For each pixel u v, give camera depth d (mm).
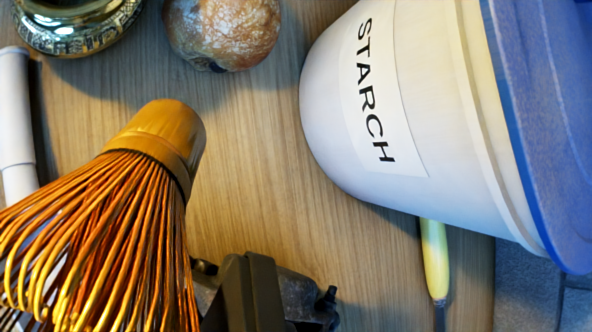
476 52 150
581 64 177
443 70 174
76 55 225
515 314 467
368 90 240
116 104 282
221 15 263
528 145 133
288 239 347
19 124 216
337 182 357
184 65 308
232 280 70
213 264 304
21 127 217
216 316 73
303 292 263
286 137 349
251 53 291
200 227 311
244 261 71
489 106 152
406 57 200
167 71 301
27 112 226
